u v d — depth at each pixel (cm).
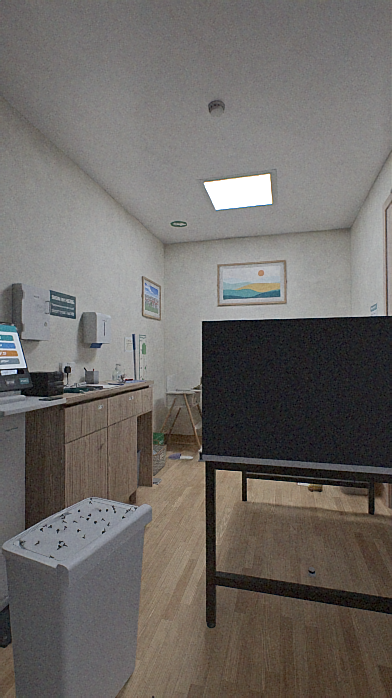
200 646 132.6
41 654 96.8
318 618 146.4
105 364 297.3
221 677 119.8
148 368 391.8
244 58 165.9
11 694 114.1
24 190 205.4
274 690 115.1
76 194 257.2
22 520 163.4
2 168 189.3
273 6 141.1
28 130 209.0
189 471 330.8
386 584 167.8
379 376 125.6
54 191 232.4
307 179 281.1
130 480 251.2
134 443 258.4
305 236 401.7
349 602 128.5
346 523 228.3
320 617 147.0
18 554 98.3
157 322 420.8
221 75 175.9
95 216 283.1
